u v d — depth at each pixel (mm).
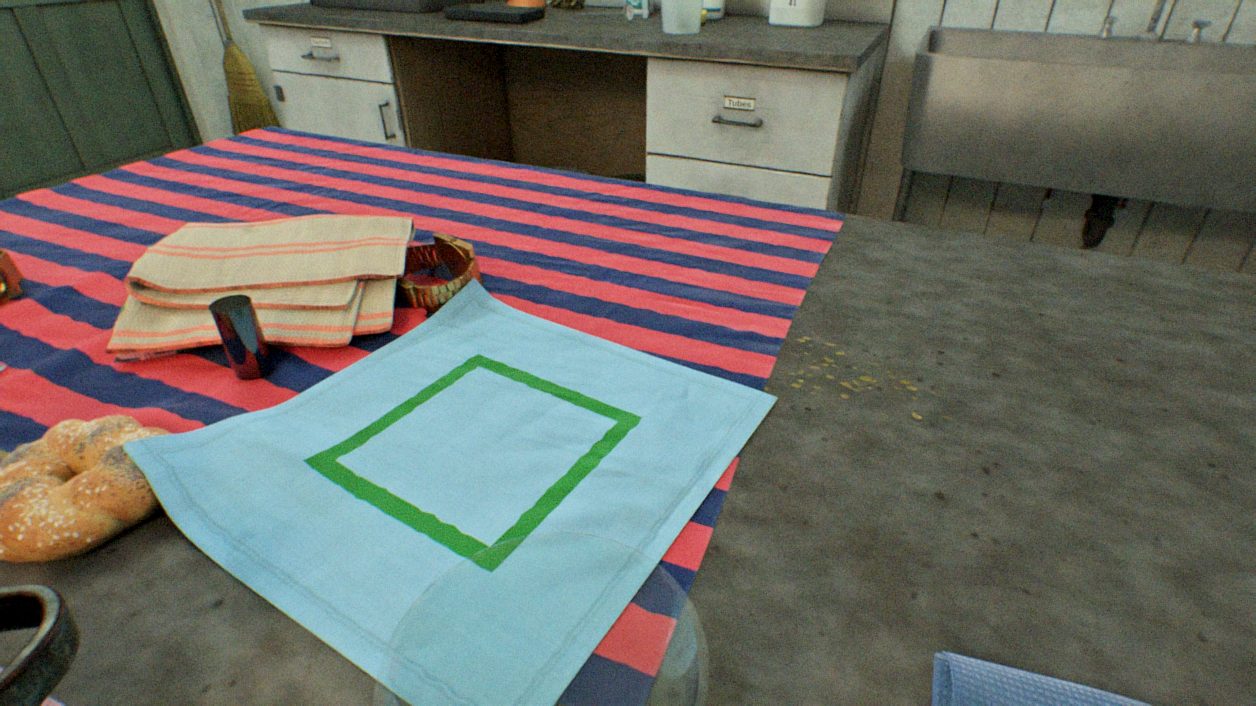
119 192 727
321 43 2121
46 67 2597
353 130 2250
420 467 366
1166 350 478
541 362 454
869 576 311
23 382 425
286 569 308
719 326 499
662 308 521
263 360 433
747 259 598
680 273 573
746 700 261
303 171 792
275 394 423
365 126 2221
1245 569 316
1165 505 351
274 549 318
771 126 1701
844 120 1680
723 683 266
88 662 271
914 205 2260
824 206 1751
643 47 1698
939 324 506
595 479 360
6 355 457
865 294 546
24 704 205
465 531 329
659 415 407
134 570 310
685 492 352
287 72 2250
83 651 275
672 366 452
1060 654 278
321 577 305
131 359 451
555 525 332
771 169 1768
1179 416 414
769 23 1985
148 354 450
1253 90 1363
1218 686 267
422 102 2218
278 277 485
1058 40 1804
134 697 260
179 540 325
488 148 2605
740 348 473
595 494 351
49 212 676
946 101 1592
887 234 651
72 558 315
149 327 452
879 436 395
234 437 371
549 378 439
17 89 2540
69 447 341
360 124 2225
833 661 275
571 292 542
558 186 757
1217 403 426
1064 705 245
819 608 296
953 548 325
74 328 488
